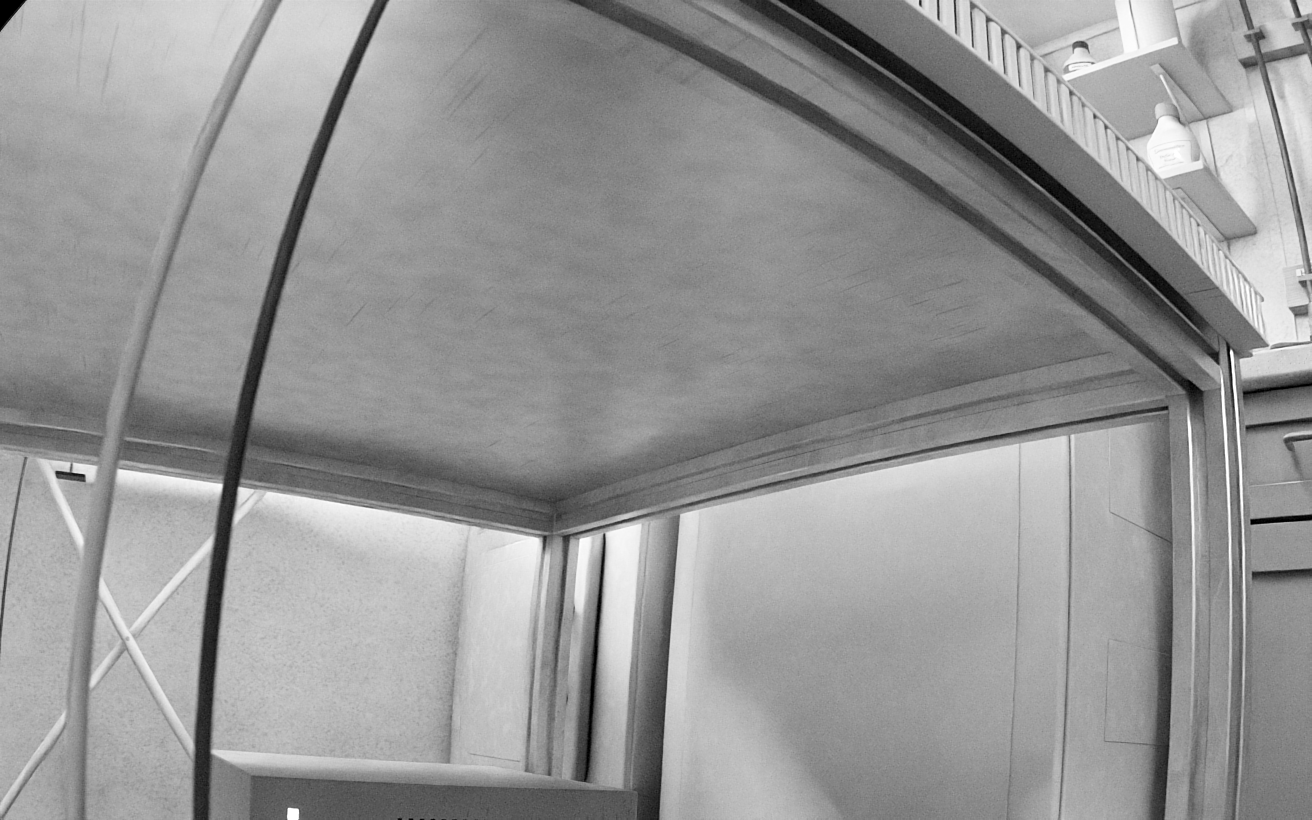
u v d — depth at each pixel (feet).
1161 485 3.550
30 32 0.765
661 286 2.135
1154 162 4.915
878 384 2.742
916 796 3.403
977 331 2.299
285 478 3.464
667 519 4.771
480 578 5.945
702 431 3.290
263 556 5.430
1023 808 3.070
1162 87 4.945
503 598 5.632
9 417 2.506
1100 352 2.335
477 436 3.372
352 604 5.903
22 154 1.093
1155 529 3.494
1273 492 3.089
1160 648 3.512
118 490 4.653
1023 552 3.151
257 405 2.878
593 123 1.434
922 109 1.294
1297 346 2.935
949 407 2.728
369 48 1.125
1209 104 5.007
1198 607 2.139
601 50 1.218
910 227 1.798
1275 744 3.058
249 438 3.263
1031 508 3.137
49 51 0.837
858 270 2.015
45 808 4.303
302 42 1.067
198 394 2.698
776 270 2.037
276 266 0.454
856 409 2.980
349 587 5.884
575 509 4.319
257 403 2.857
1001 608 3.195
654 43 1.028
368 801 2.241
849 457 3.005
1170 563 3.594
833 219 1.787
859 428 2.990
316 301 2.097
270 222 1.650
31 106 0.960
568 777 4.845
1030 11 5.802
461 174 1.574
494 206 1.715
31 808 4.227
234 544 5.277
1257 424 3.144
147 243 1.615
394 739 6.130
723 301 2.216
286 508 5.532
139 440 2.968
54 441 2.677
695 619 4.475
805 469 3.163
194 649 5.096
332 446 3.443
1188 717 2.111
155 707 4.898
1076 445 3.086
